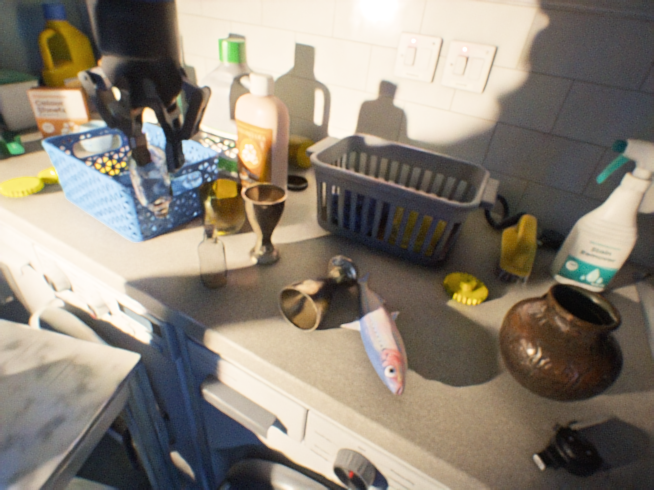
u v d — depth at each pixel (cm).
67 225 65.4
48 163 84.5
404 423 41.1
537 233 79.5
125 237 64.2
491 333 53.7
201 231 67.9
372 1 75.9
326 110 92.7
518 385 46.7
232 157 84.0
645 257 73.1
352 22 79.8
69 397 52.9
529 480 37.3
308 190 85.5
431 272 64.4
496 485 36.6
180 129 39.7
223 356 54.0
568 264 63.2
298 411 50.3
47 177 77.0
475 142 78.9
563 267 64.0
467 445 39.7
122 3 30.3
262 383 52.3
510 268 61.7
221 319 51.0
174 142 40.0
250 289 56.5
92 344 60.7
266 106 63.4
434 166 74.1
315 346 48.8
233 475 66.2
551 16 63.2
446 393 44.8
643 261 73.4
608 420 43.8
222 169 87.1
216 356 55.3
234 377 55.0
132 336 69.6
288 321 51.4
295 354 47.4
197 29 100.3
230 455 74.0
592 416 44.0
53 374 55.6
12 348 58.5
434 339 51.8
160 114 37.7
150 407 66.2
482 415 42.8
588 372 38.4
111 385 55.1
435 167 74.1
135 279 55.8
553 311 41.3
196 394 68.6
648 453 40.8
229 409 55.1
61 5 104.9
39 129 100.7
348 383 44.7
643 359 52.4
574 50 63.8
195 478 94.5
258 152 67.8
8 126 96.8
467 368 48.2
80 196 72.7
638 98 62.6
